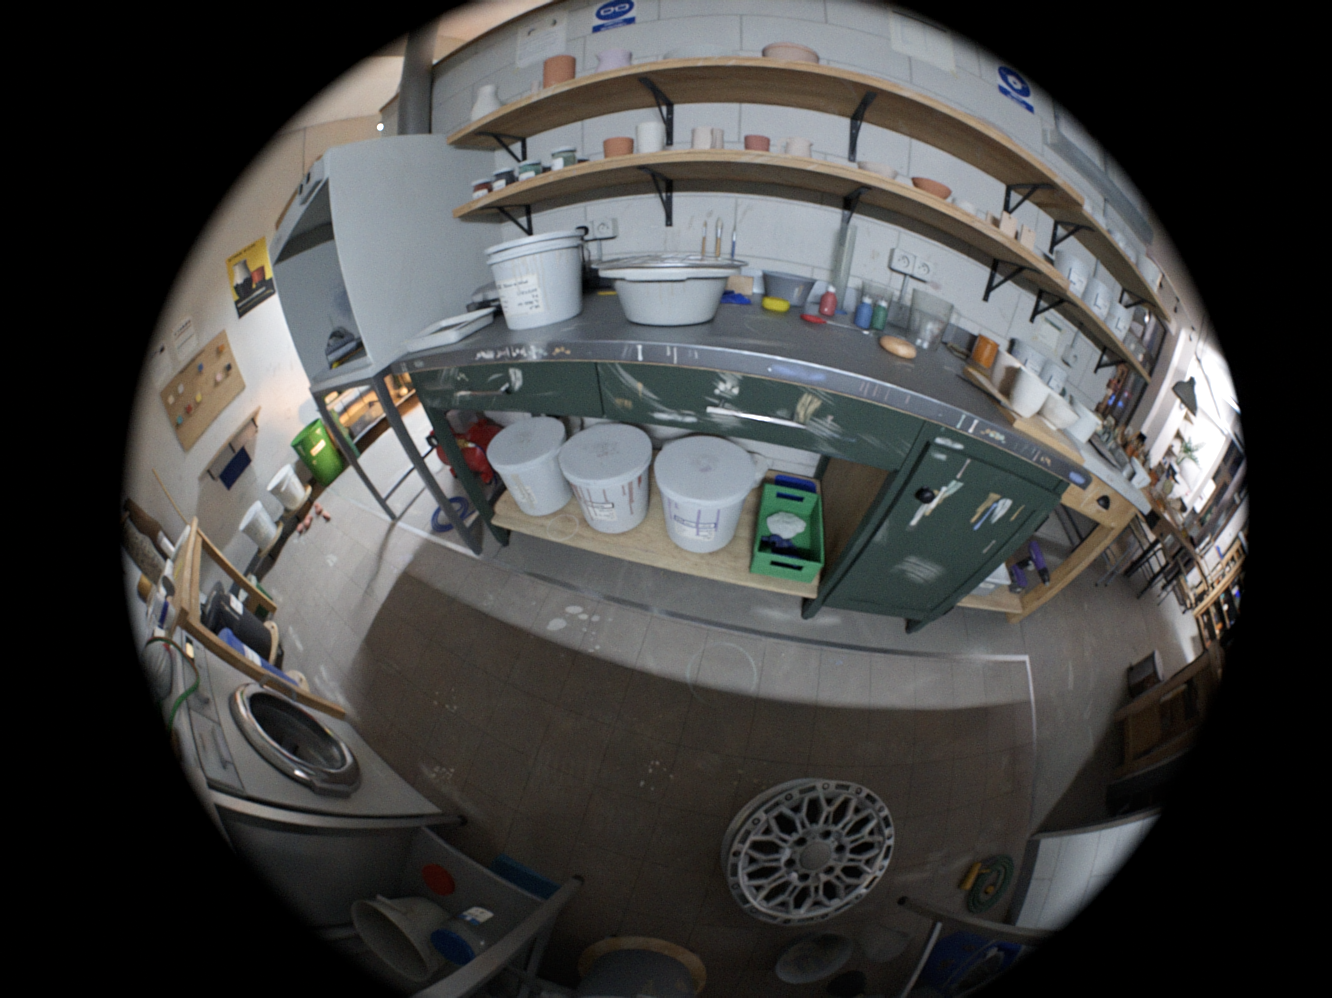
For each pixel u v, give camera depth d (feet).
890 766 2.252
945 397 1.316
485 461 4.532
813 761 2.426
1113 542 2.991
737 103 1.169
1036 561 2.652
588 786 2.267
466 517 4.443
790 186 1.823
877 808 1.682
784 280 2.163
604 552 3.438
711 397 1.781
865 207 1.750
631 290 1.515
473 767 2.197
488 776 2.167
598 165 1.423
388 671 2.697
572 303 1.884
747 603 3.660
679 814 2.124
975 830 1.355
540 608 3.543
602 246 2.681
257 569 3.110
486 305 2.325
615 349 1.576
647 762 2.478
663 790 2.290
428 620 3.270
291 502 3.894
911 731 2.472
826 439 1.777
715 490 2.768
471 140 1.120
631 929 1.170
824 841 1.589
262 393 2.683
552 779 2.271
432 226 1.643
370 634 2.968
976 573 2.113
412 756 2.080
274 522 3.632
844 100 0.738
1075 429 1.274
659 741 2.627
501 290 1.628
